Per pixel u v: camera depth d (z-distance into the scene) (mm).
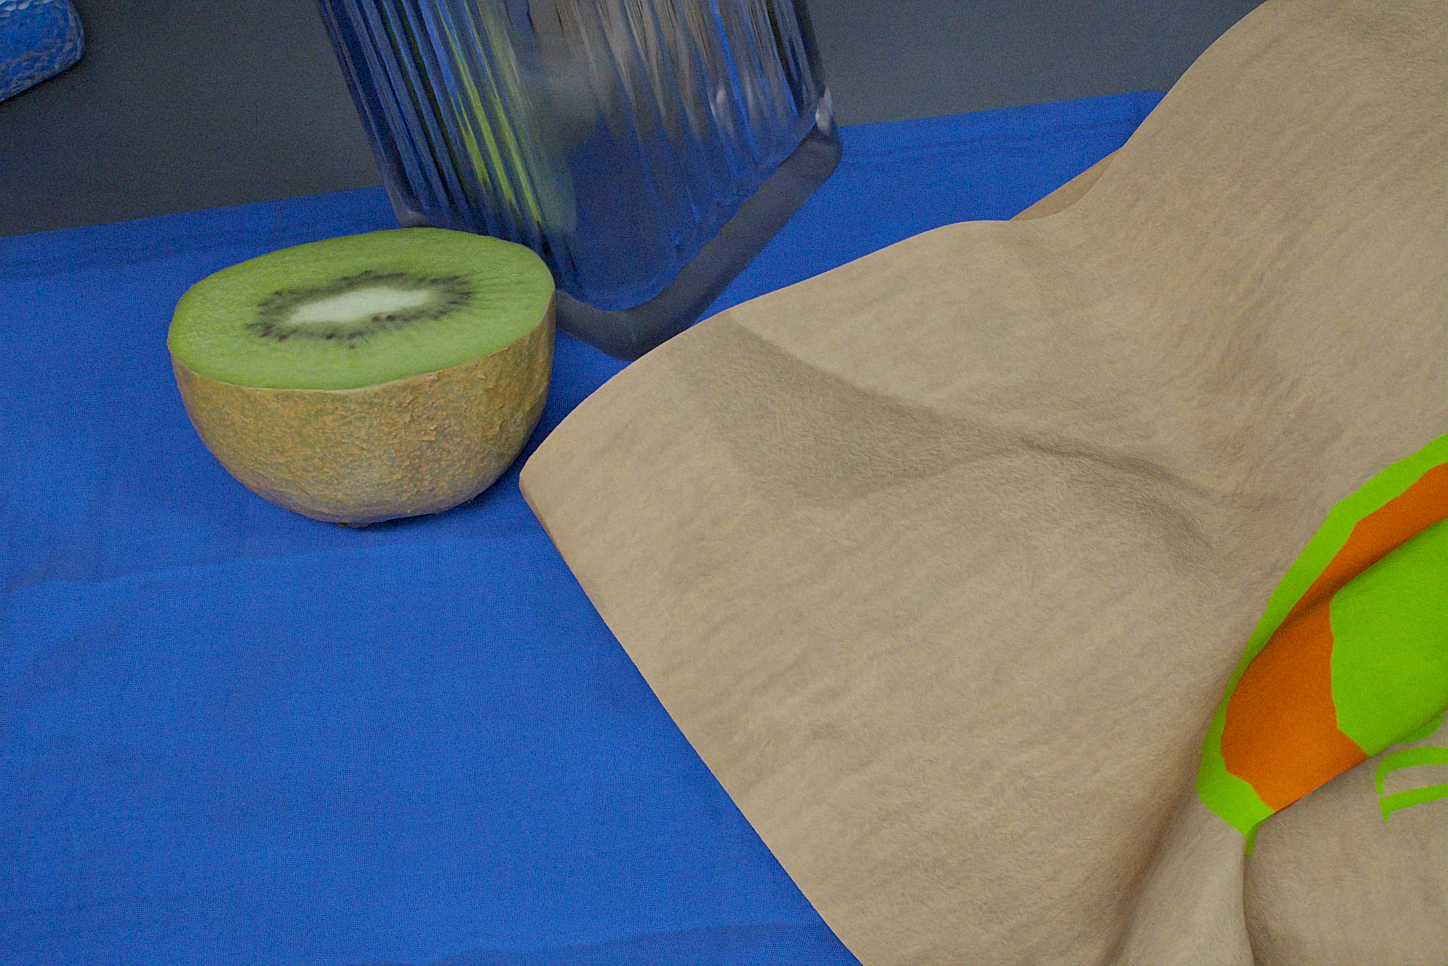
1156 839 567
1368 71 642
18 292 688
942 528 598
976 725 590
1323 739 549
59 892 612
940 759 587
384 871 604
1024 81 676
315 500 616
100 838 617
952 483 602
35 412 671
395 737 618
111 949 604
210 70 712
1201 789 556
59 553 652
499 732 615
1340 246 622
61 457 664
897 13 690
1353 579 574
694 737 591
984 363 618
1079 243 648
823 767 585
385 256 639
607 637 622
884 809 584
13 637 643
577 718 614
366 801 612
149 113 709
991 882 578
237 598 639
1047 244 646
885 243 659
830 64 686
